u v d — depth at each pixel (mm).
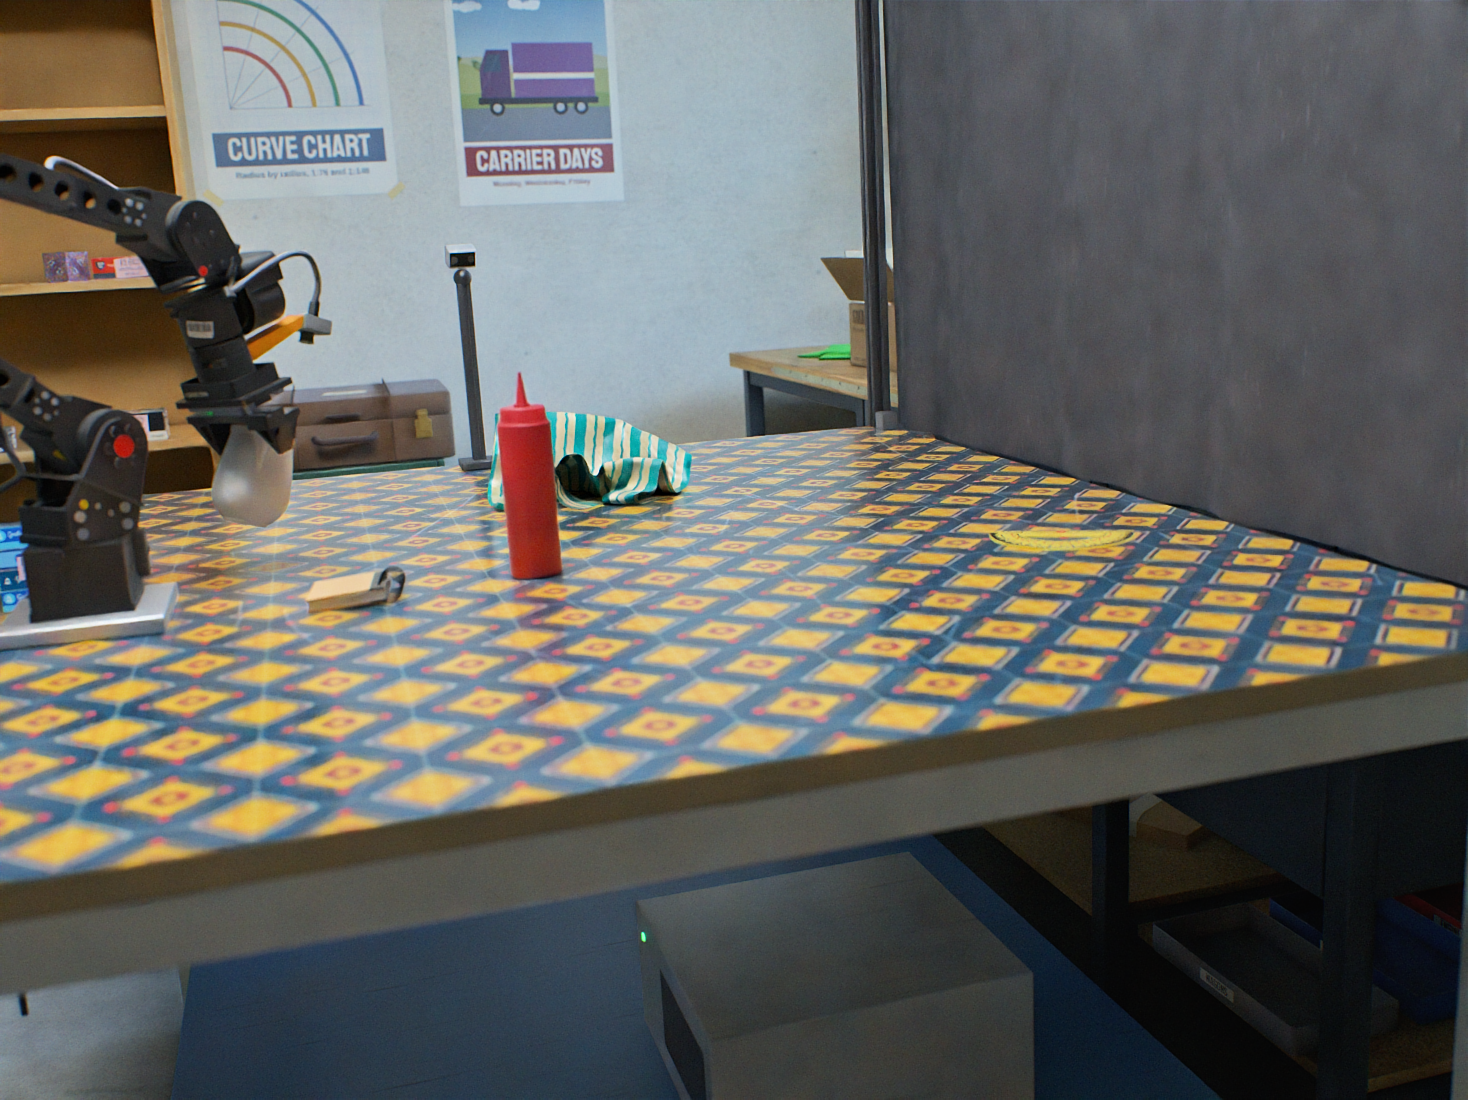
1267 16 1396
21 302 3183
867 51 2267
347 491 2047
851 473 1968
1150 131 1608
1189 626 1161
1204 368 1577
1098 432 1791
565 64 3427
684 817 916
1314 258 1383
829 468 2018
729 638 1199
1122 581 1314
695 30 3501
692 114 3539
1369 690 1041
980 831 2850
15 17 3073
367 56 3296
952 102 2081
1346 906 1582
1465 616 1147
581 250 3525
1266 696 1016
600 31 3435
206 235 1414
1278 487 1468
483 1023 1797
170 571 1578
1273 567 1335
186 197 2971
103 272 2979
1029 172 1899
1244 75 1441
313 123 3290
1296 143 1383
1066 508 1654
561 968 1922
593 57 3442
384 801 884
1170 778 1018
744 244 3641
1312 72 1353
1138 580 1314
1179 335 1600
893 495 1791
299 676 1157
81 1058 2208
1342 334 1361
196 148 3231
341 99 3298
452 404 3507
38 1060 2209
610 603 1335
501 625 1279
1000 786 979
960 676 1065
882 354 2377
